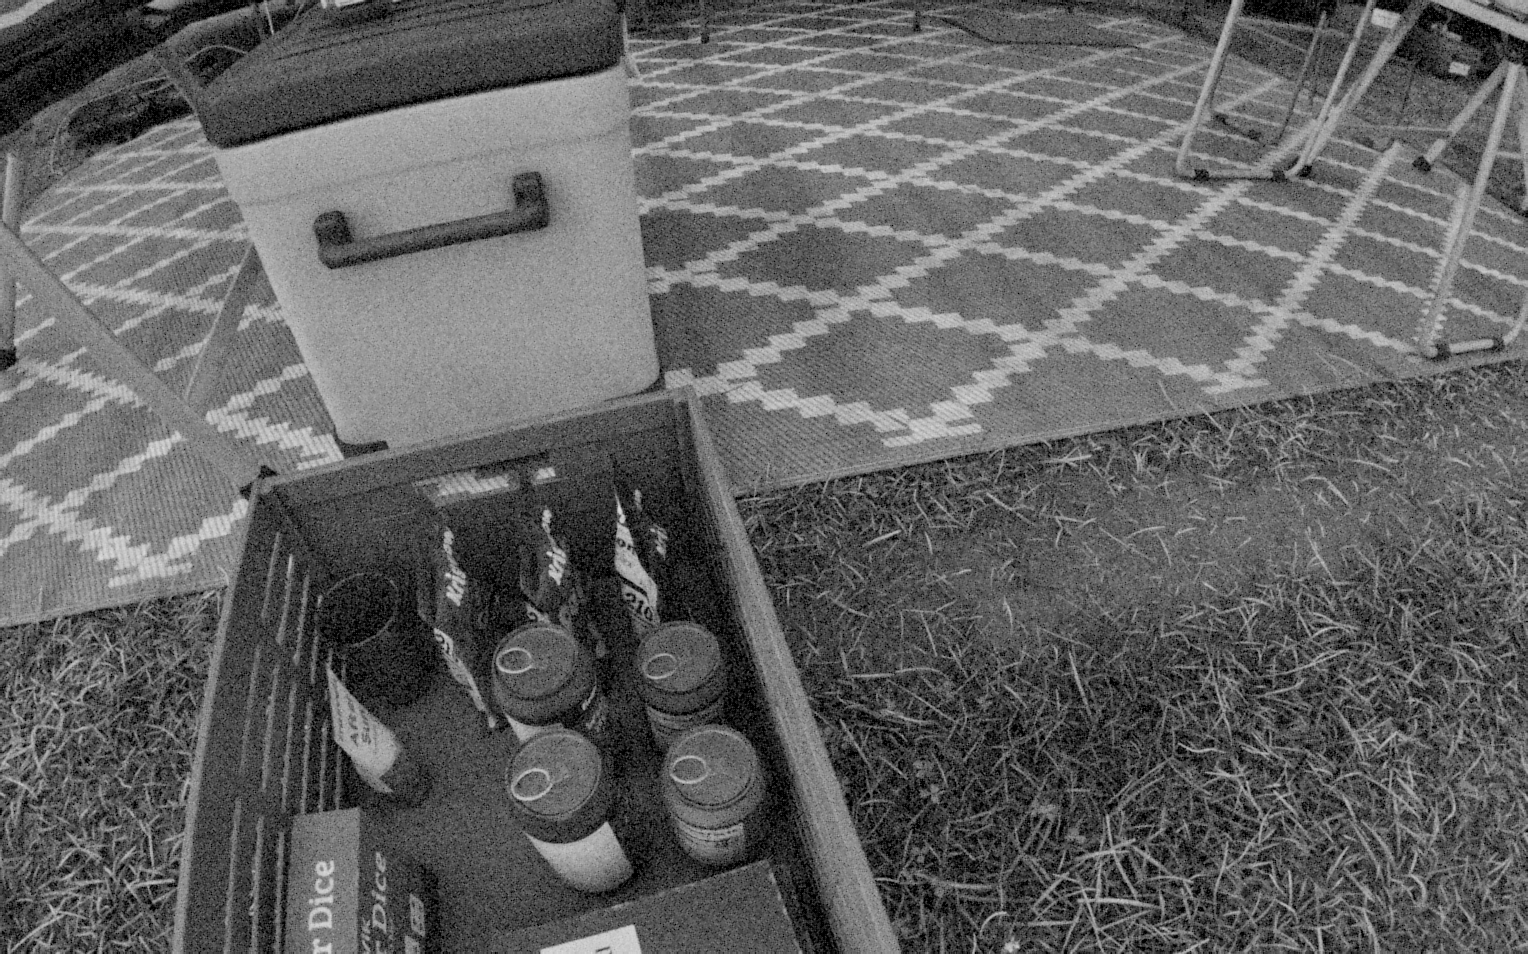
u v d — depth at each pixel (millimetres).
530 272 650
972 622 653
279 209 546
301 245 573
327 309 620
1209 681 579
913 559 704
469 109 534
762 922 420
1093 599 635
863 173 1319
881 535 727
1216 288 1049
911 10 2412
